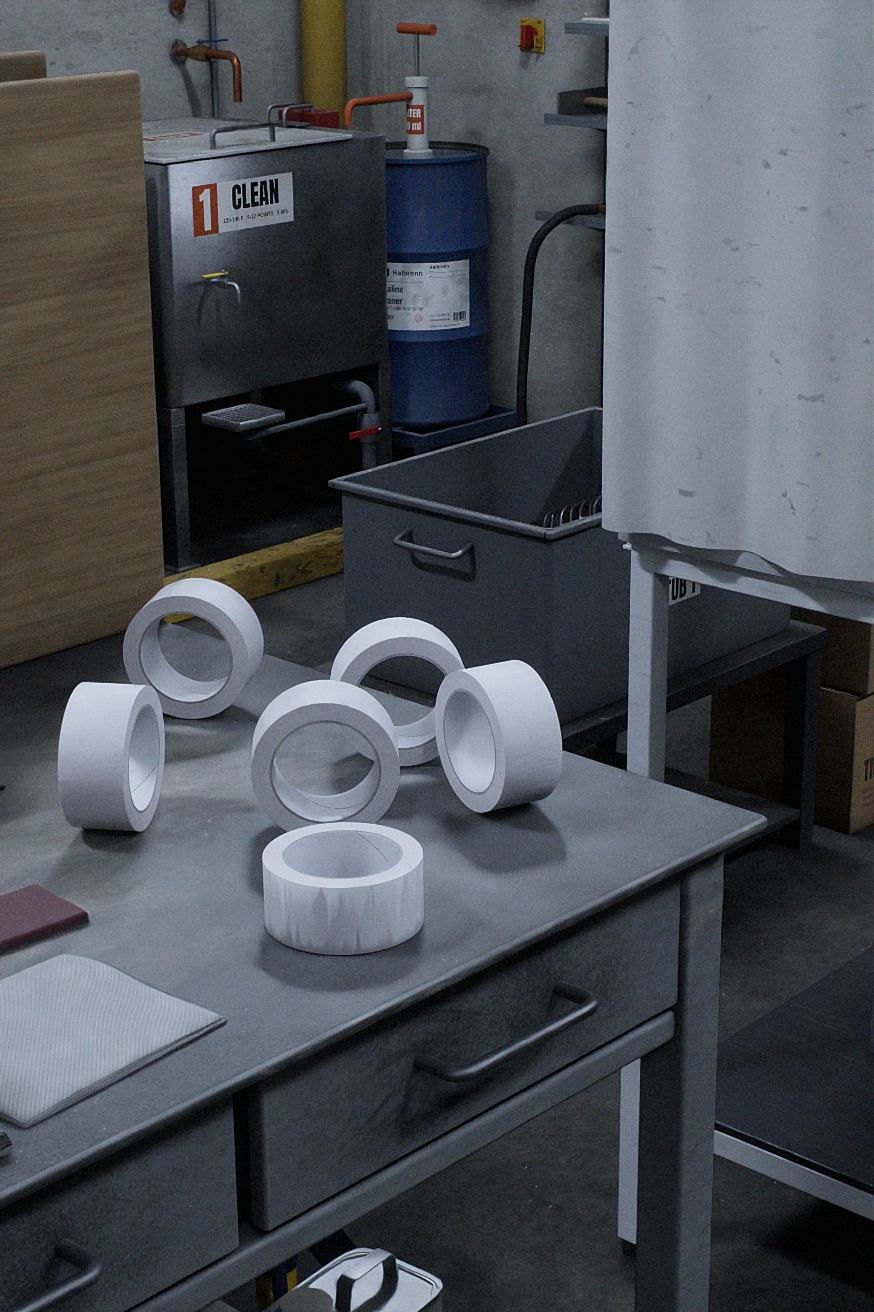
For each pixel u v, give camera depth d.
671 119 2.297
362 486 3.482
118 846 1.707
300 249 5.432
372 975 1.511
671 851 1.689
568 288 5.897
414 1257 2.789
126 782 1.680
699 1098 1.809
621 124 2.331
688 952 1.753
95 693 1.700
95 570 2.118
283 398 6.441
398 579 3.486
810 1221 2.852
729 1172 2.958
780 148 2.223
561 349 5.963
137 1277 1.405
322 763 1.856
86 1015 1.451
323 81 5.998
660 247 2.353
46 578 2.079
